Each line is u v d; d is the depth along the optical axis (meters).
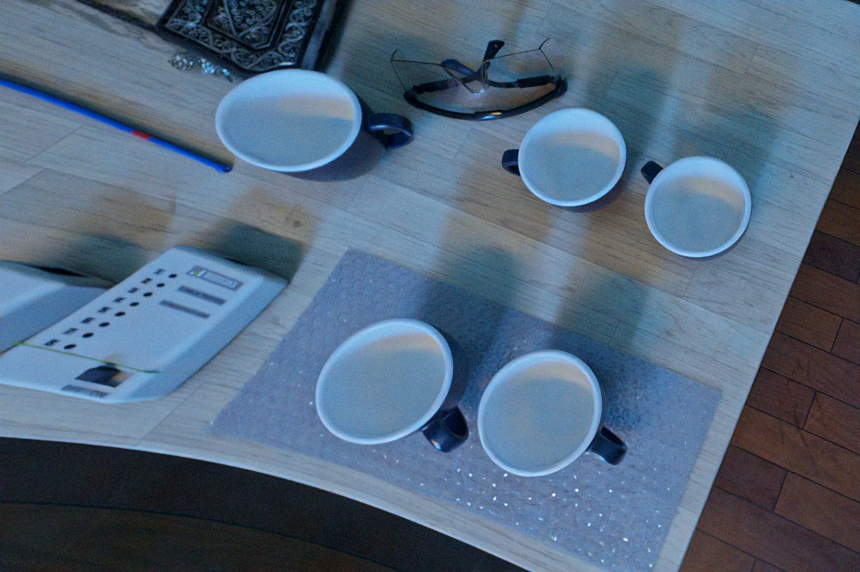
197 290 0.510
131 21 0.599
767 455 1.194
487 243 0.547
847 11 0.610
